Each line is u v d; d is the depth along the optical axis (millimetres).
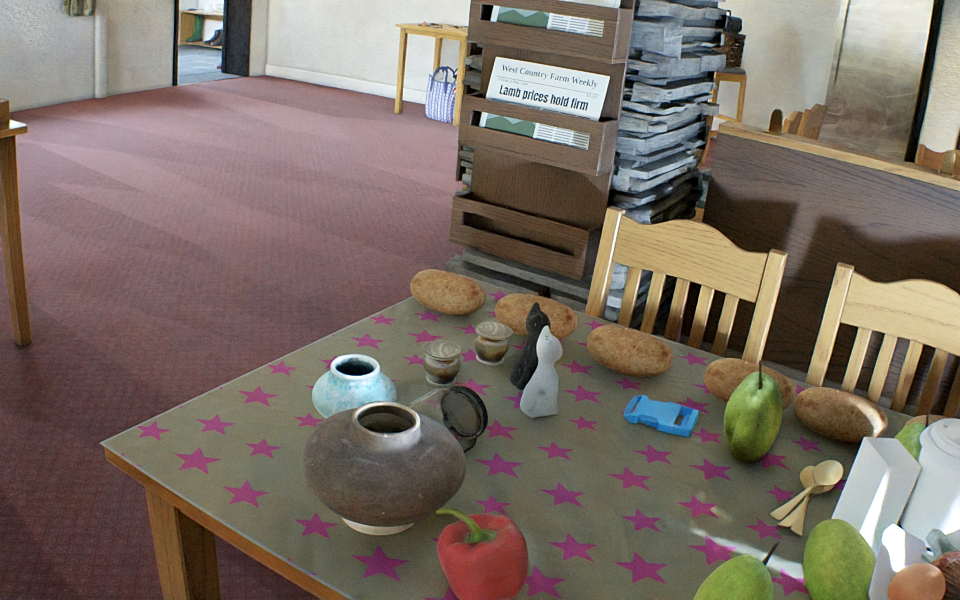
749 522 890
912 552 719
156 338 2754
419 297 1324
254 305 3096
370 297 3283
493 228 2062
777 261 1484
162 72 7284
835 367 2124
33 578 1608
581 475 952
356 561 773
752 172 2105
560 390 1139
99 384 2422
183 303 3042
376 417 838
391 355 1185
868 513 777
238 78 8100
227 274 3347
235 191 4440
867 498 782
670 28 1749
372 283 3420
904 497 775
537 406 1049
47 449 2066
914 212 1915
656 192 1979
